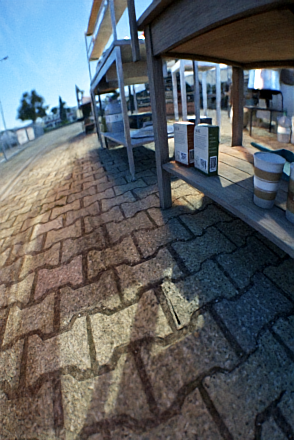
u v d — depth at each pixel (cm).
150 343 40.9
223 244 64.7
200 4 29.7
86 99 430.5
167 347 39.7
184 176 63.8
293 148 170.8
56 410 28.6
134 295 52.7
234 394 28.8
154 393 31.9
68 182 148.0
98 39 129.0
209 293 49.8
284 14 18.0
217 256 60.6
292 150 163.7
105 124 208.0
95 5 109.1
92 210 98.8
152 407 29.8
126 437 25.2
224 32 36.0
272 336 36.1
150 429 26.4
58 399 30.6
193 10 32.4
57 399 30.5
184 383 32.8
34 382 32.7
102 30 112.8
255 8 20.1
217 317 43.9
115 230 80.5
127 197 105.4
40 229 90.9
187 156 68.5
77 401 30.6
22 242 83.5
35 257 71.9
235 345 37.2
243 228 70.2
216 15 27.8
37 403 29.0
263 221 38.0
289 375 27.9
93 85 180.0
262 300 44.3
